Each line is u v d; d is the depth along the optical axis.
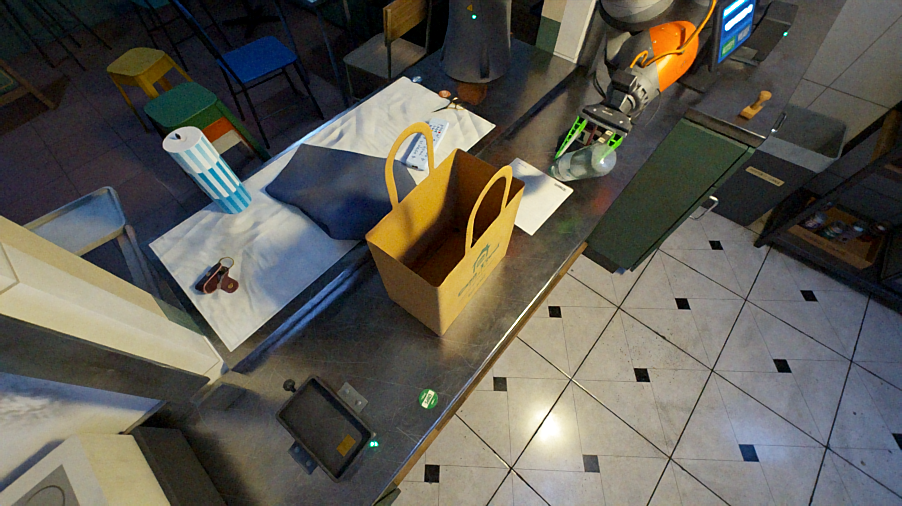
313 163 0.913
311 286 0.730
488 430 1.417
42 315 0.377
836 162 1.709
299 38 3.060
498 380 1.517
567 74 1.088
